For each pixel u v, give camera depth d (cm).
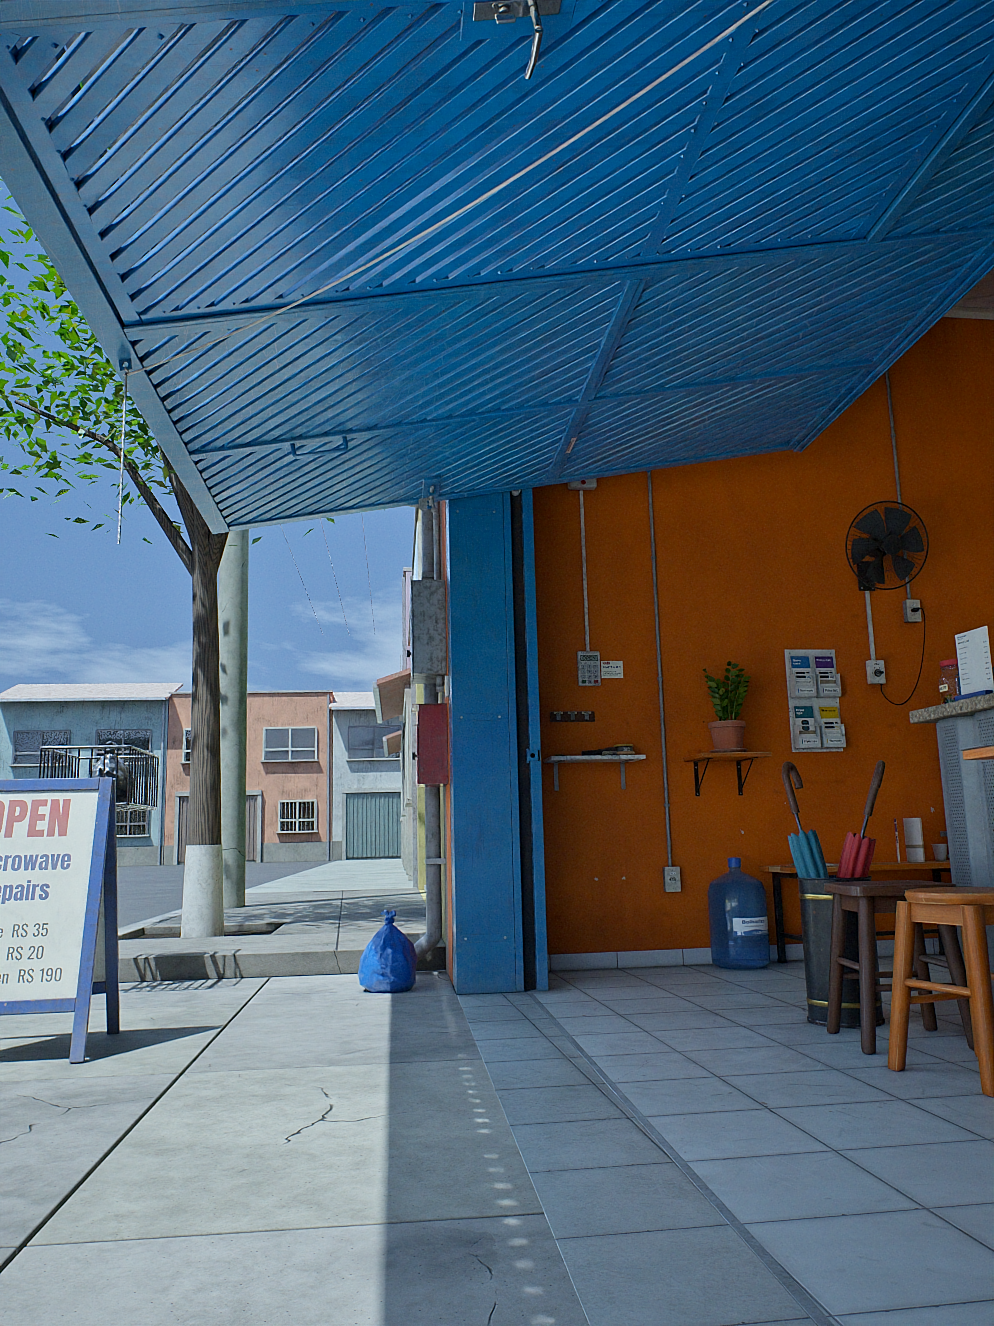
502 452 401.2
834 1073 259.0
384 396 331.0
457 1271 145.7
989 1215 161.7
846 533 534.8
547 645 500.7
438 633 468.8
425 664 465.7
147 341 270.9
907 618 527.6
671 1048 294.4
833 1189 175.2
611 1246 153.1
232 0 168.3
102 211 216.3
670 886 483.8
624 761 487.7
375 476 401.3
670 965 480.5
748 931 460.9
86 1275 147.5
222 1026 349.2
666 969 468.3
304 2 171.5
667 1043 301.6
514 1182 182.9
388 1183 184.0
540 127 215.7
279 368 301.3
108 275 238.9
